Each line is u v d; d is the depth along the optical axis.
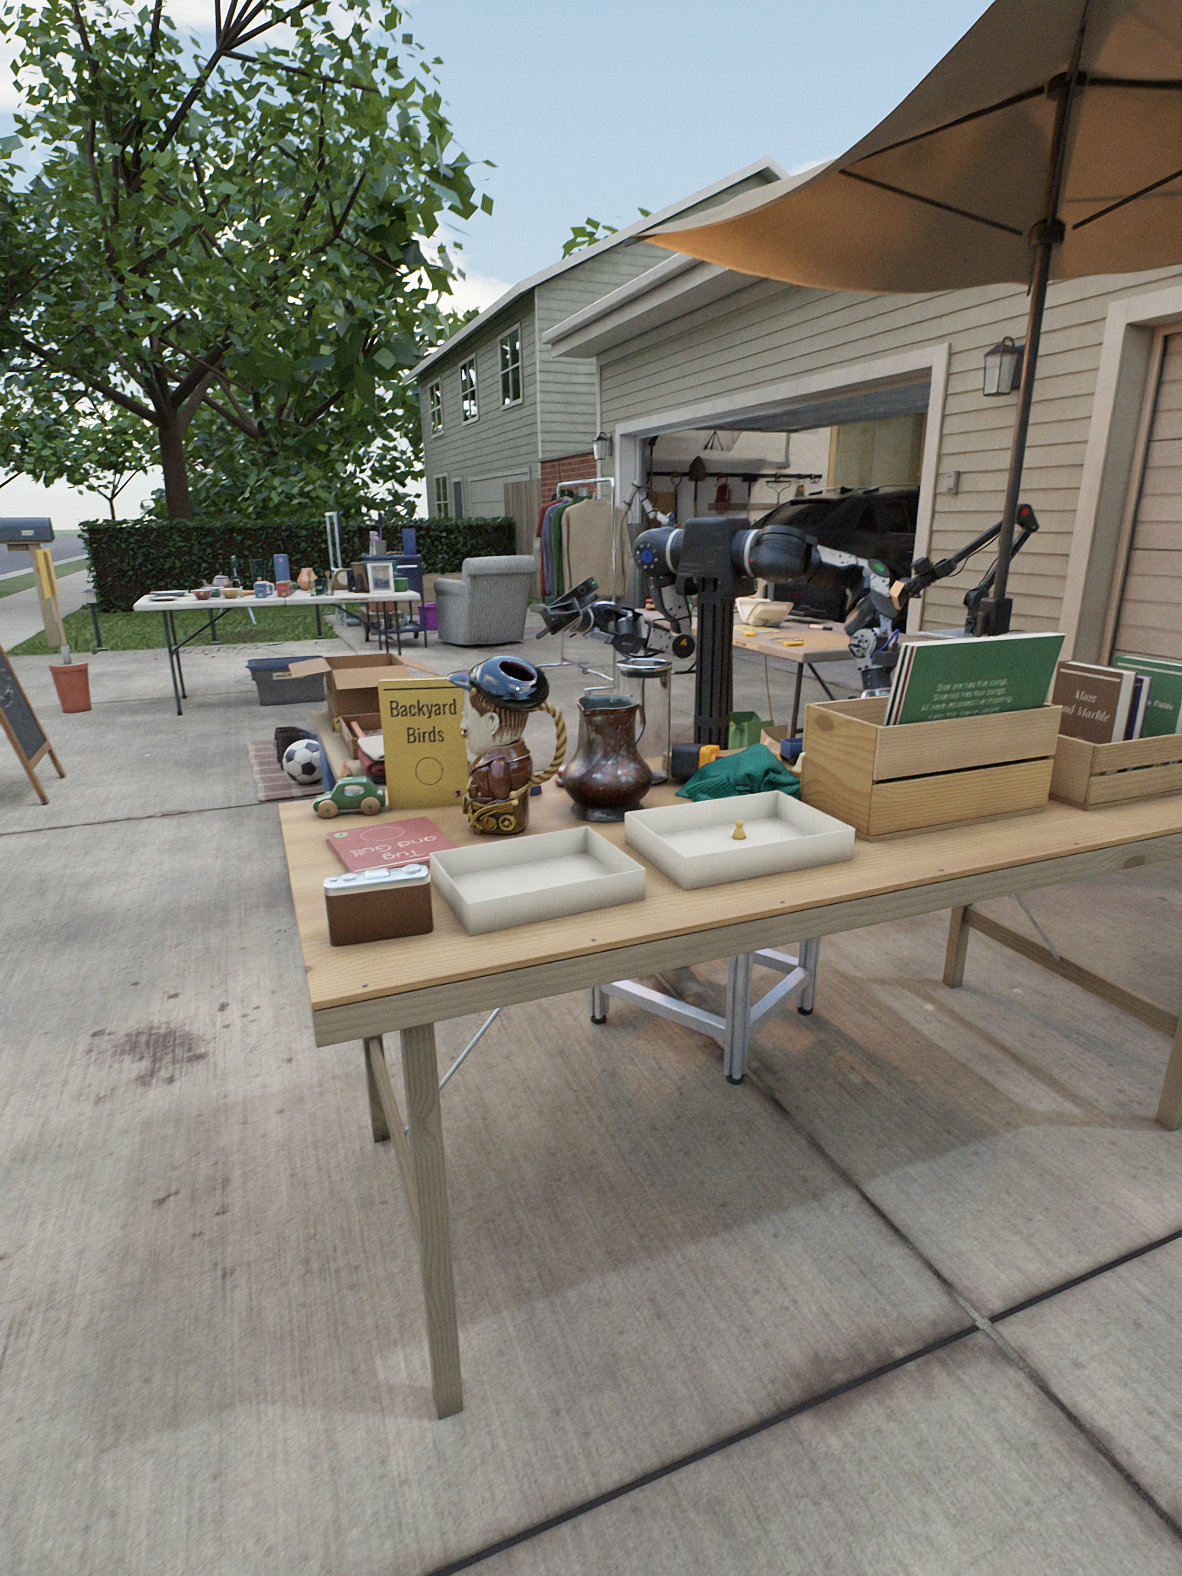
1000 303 4.842
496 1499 1.142
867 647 1.693
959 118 2.485
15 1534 1.105
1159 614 4.445
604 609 1.977
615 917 1.137
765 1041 2.136
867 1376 1.308
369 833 1.410
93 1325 1.392
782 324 6.683
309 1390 1.286
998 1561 1.072
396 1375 1.308
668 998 2.070
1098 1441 1.213
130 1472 1.177
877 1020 2.222
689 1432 1.225
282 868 3.208
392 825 1.447
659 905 1.171
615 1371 1.313
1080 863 1.384
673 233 2.998
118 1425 1.238
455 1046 2.122
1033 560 4.848
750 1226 1.579
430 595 11.586
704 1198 1.645
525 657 8.028
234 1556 1.081
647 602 4.877
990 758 1.441
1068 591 4.625
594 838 1.316
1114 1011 2.257
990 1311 1.408
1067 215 3.124
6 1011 2.283
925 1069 2.025
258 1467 1.182
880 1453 1.196
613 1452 1.199
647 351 8.802
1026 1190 1.660
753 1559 1.075
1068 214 3.116
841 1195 1.650
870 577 1.803
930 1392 1.279
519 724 1.382
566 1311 1.412
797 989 2.144
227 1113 1.887
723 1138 1.803
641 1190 1.665
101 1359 1.335
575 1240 1.551
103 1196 1.657
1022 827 1.457
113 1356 1.340
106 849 3.402
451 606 8.575
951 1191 1.659
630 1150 1.770
